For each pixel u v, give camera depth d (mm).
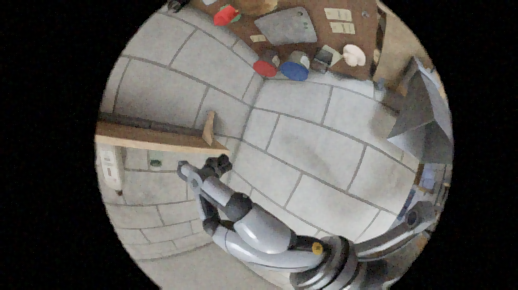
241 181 643
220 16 90
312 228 398
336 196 370
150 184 227
